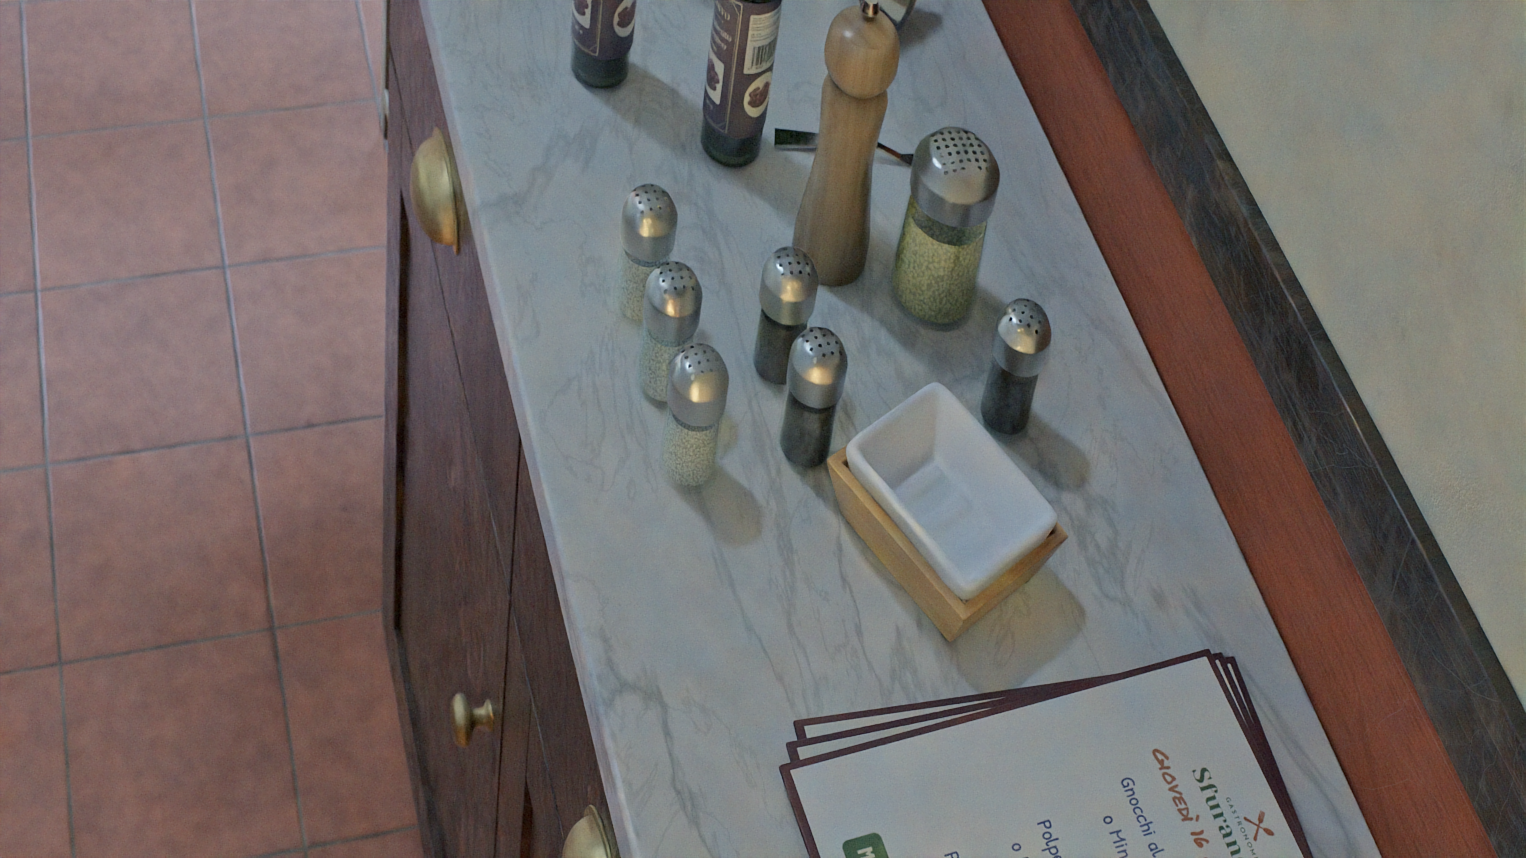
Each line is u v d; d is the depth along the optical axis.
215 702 2.294
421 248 1.758
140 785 2.217
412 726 2.109
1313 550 1.247
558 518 1.256
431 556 1.913
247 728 2.281
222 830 2.200
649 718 1.180
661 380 1.311
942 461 1.295
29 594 2.341
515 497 1.442
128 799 2.204
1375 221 1.155
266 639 2.355
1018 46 1.582
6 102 2.814
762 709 1.195
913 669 1.228
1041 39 1.543
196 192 2.764
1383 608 1.158
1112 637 1.265
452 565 1.795
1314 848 1.193
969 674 1.232
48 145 2.776
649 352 1.305
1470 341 1.082
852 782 1.162
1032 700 1.215
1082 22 1.448
